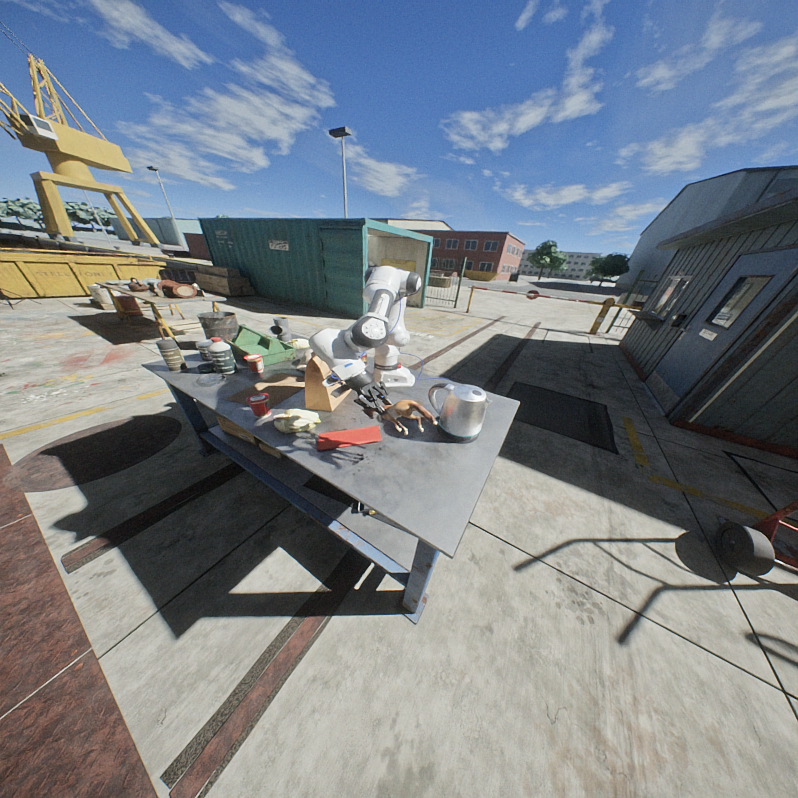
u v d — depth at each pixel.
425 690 0.764
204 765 0.623
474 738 0.693
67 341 2.962
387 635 0.869
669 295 3.732
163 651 0.792
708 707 0.779
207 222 6.522
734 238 2.660
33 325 3.349
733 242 2.632
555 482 1.573
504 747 0.684
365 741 0.675
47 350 2.692
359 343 0.624
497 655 0.846
